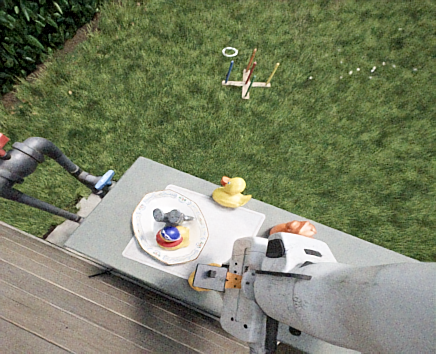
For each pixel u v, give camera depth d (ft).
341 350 1.144
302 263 0.481
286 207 3.731
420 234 3.737
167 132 4.217
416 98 4.438
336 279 0.353
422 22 4.912
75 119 4.357
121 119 4.375
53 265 2.528
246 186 3.984
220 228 1.305
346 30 4.860
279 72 4.668
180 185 1.393
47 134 4.155
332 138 4.197
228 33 4.911
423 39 4.724
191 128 4.312
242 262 0.791
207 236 1.184
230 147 4.172
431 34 4.839
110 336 1.425
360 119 4.267
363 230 3.760
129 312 2.019
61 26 4.766
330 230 1.312
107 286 2.604
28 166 1.642
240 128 4.168
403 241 3.654
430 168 3.968
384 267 0.306
